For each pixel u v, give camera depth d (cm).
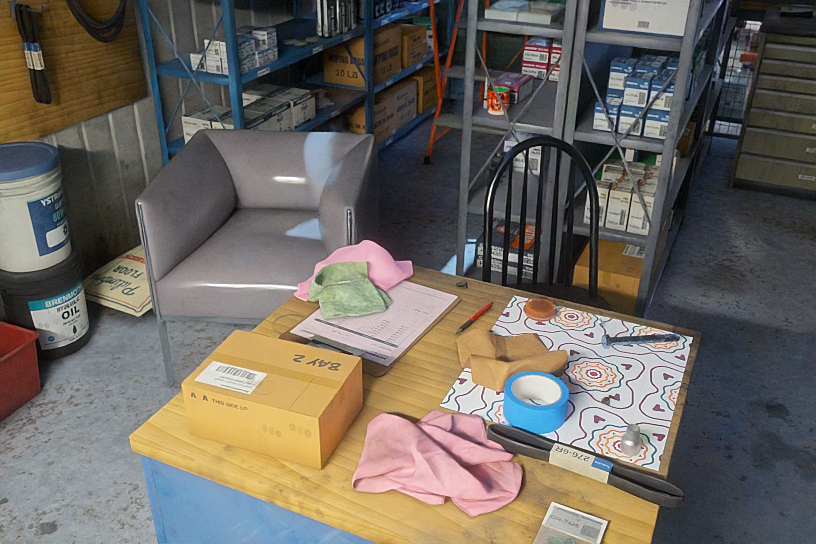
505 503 111.0
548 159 341.5
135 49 331.9
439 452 115.1
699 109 369.8
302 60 448.9
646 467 118.8
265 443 118.7
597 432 125.4
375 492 113.0
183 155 276.7
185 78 337.0
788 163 420.3
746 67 490.2
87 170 325.7
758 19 462.9
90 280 325.6
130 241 358.2
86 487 235.0
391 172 456.8
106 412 265.4
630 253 311.6
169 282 257.7
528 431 124.9
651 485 114.7
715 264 363.7
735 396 277.8
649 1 250.2
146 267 254.4
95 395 273.2
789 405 273.8
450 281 167.4
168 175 261.1
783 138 418.4
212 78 330.8
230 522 122.6
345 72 446.7
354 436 123.9
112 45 319.9
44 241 270.8
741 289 343.8
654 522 109.4
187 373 285.0
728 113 498.5
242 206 299.5
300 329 149.5
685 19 248.1
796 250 377.2
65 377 282.0
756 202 426.4
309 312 155.8
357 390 126.3
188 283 257.5
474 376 134.4
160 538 133.6
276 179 291.5
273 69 349.5
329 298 156.3
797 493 237.0
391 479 114.4
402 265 172.3
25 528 220.9
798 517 228.6
